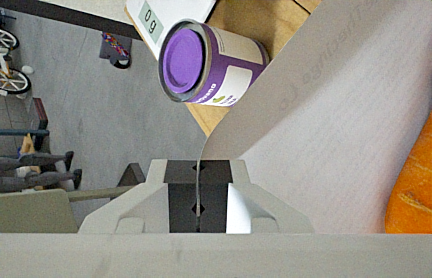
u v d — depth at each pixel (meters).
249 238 0.061
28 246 0.057
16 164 2.616
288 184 0.144
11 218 1.322
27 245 0.058
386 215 0.184
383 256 0.056
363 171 0.170
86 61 2.684
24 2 0.459
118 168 2.286
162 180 0.095
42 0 0.468
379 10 0.138
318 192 0.156
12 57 4.499
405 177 0.171
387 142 0.174
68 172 2.962
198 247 0.058
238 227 0.094
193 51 0.263
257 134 0.123
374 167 0.174
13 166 2.610
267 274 0.052
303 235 0.062
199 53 0.253
